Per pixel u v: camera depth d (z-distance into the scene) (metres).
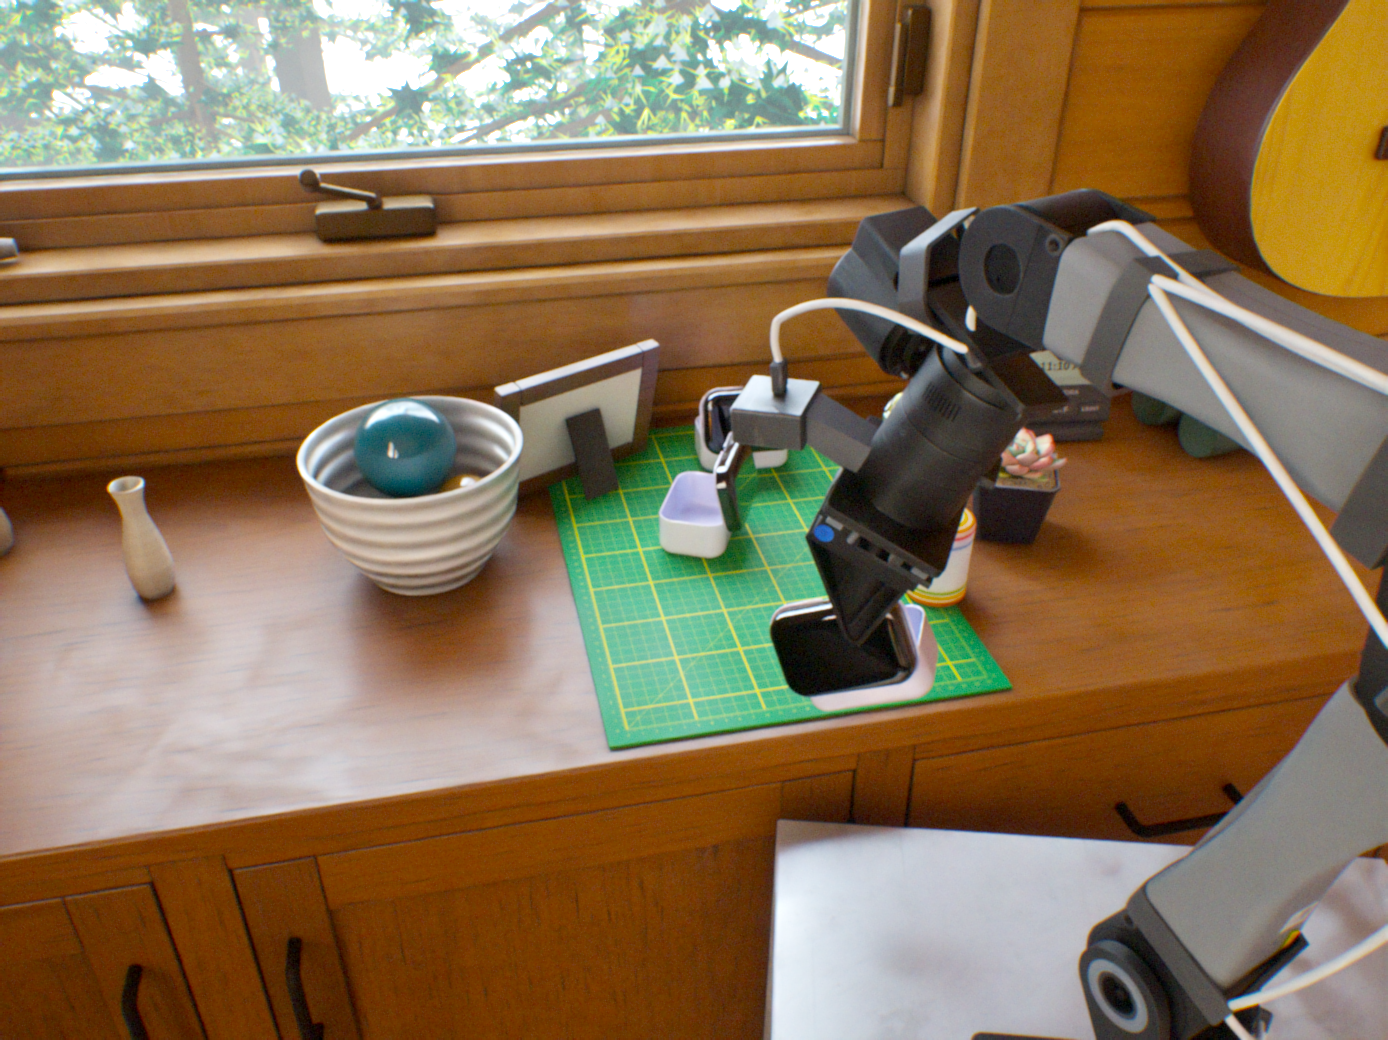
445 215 1.140
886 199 1.213
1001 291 0.543
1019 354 0.574
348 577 0.977
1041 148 1.144
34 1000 0.825
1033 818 0.949
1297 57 1.013
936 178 1.159
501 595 0.956
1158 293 0.459
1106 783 0.945
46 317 1.011
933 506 0.627
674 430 1.193
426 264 1.093
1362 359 0.424
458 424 1.008
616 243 1.123
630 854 0.868
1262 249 1.081
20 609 0.937
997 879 0.788
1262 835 0.490
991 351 0.567
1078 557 1.006
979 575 0.982
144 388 1.077
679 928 0.937
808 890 0.780
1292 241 1.084
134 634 0.910
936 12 1.109
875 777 0.882
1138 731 0.920
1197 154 1.115
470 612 0.936
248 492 1.092
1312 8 1.021
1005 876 0.790
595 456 1.071
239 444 1.149
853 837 0.819
